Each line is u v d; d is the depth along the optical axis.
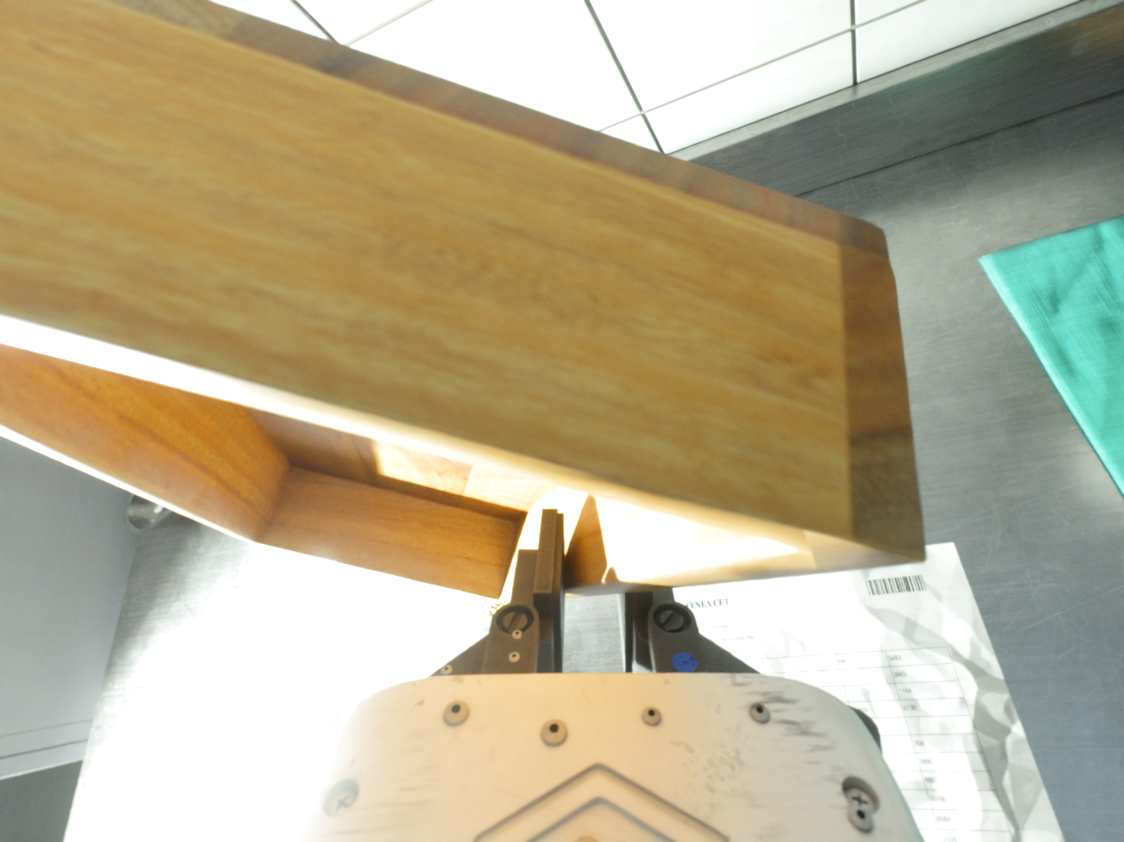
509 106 0.081
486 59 0.382
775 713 0.104
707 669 0.129
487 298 0.066
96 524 0.732
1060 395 0.385
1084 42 0.397
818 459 0.067
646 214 0.078
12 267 0.055
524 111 0.082
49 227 0.058
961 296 0.434
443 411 0.059
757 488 0.063
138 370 0.060
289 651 0.560
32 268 0.056
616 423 0.063
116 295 0.056
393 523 0.320
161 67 0.070
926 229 0.464
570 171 0.078
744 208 0.083
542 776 0.093
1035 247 0.424
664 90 0.420
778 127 0.444
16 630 0.638
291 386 0.056
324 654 0.543
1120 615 0.333
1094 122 0.443
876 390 0.074
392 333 0.061
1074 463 0.368
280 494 0.313
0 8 0.069
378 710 0.106
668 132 0.458
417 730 0.102
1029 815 0.318
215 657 0.595
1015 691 0.339
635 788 0.092
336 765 0.097
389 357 0.060
